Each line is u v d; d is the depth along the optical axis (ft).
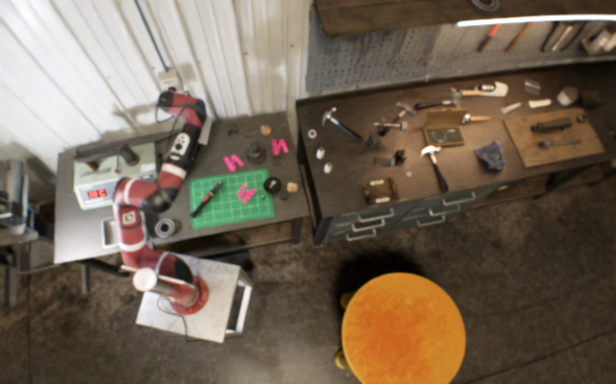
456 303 8.584
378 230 8.504
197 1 4.596
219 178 6.617
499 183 6.541
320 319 8.432
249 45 5.551
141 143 6.873
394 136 6.837
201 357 8.097
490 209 9.464
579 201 9.579
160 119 6.840
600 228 9.294
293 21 5.273
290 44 5.711
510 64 7.039
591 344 8.183
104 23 4.552
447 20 4.552
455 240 9.150
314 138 6.801
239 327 7.922
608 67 7.660
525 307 8.541
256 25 5.203
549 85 7.377
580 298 8.607
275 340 8.255
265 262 8.898
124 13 4.494
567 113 7.077
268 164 6.741
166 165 4.324
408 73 6.739
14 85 5.116
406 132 6.872
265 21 5.152
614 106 7.244
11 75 4.903
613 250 9.065
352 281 8.756
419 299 6.237
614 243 9.137
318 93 7.114
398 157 6.580
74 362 7.970
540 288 8.709
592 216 9.420
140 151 6.326
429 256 8.996
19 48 4.460
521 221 9.350
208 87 6.278
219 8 4.781
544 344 8.213
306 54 6.003
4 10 3.924
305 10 5.119
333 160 6.640
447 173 6.572
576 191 9.689
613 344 8.162
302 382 7.937
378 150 6.725
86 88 5.607
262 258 8.933
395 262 8.934
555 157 6.690
